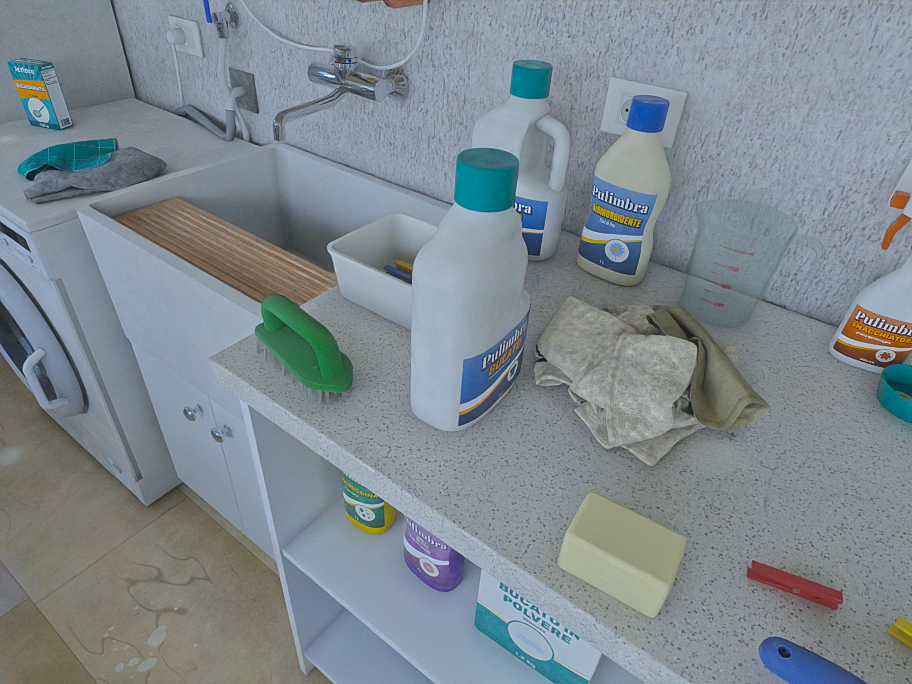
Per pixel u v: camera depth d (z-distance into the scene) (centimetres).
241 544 152.9
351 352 74.7
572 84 93.3
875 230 77.6
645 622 48.6
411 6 104.4
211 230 112.8
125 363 135.8
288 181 142.9
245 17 131.3
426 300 55.2
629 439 62.0
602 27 86.6
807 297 86.6
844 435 67.1
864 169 75.3
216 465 134.1
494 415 66.9
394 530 104.1
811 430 67.5
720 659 46.5
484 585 83.2
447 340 56.5
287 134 141.2
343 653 122.8
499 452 62.5
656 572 46.7
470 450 62.6
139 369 139.5
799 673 42.7
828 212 79.9
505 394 68.8
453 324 55.2
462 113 108.3
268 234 147.8
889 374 73.3
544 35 92.4
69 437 178.7
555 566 52.2
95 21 157.8
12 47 145.8
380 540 102.3
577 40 89.6
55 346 130.3
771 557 54.0
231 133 144.6
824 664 42.9
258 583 144.6
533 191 88.5
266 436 84.9
